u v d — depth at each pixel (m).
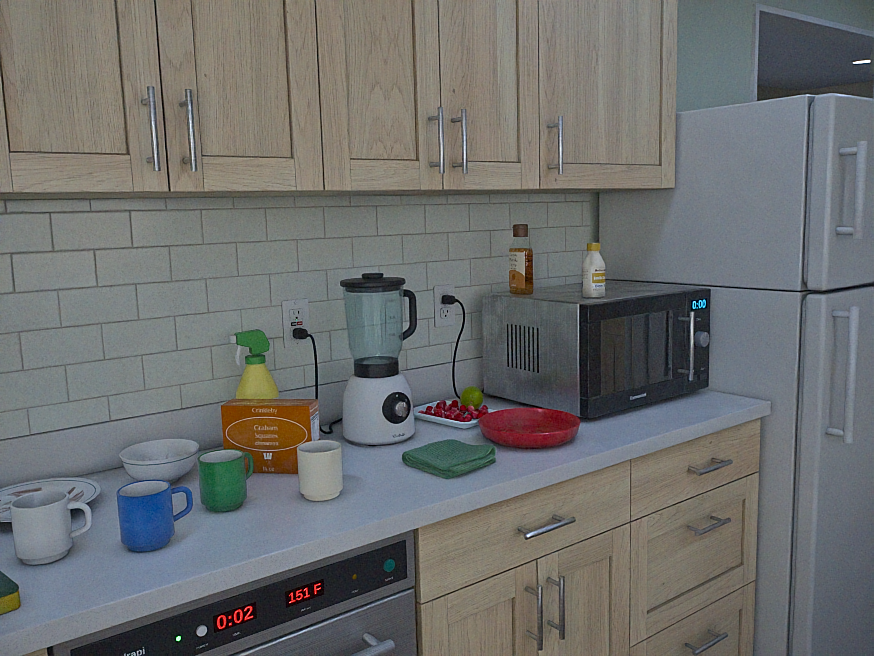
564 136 1.937
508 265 2.281
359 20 1.562
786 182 1.964
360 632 1.362
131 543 1.218
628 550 1.788
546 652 1.654
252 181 1.453
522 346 2.035
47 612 1.047
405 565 1.402
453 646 1.502
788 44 5.117
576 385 1.898
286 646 1.275
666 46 2.125
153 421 1.688
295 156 1.500
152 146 1.299
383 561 1.372
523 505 1.568
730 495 2.024
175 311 1.707
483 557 1.516
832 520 2.059
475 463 1.562
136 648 1.122
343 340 1.970
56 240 1.550
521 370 2.048
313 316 1.912
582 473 1.629
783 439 2.047
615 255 2.422
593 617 1.748
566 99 1.928
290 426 1.567
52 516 1.187
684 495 1.900
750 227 2.055
